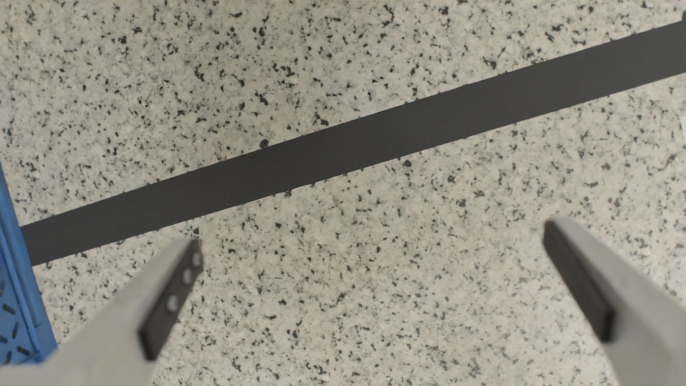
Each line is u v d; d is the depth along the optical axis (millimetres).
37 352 423
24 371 67
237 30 389
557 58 362
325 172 394
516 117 371
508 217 381
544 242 110
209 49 393
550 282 383
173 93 402
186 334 426
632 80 357
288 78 389
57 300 439
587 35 357
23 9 409
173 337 428
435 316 397
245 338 420
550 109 367
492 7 363
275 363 419
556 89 365
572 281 94
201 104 400
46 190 427
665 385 64
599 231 373
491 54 368
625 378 78
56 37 408
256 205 404
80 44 406
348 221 397
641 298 77
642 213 368
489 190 380
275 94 391
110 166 416
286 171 398
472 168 380
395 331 403
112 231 423
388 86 380
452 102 375
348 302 405
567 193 373
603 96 361
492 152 376
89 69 408
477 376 399
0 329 391
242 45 390
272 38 386
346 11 377
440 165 382
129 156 413
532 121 370
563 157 370
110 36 402
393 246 394
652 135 360
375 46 377
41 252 435
